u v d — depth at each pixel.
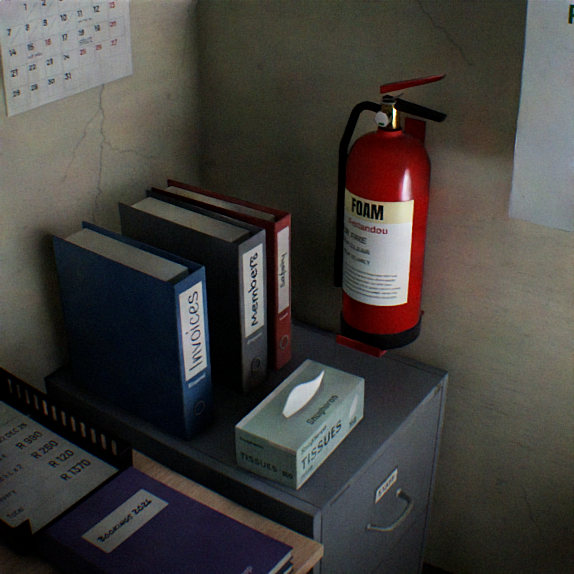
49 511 1.181
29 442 1.332
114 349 1.443
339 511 1.319
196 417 1.418
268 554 1.084
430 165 1.449
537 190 1.266
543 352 1.514
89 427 1.319
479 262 1.539
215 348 1.539
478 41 1.416
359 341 1.517
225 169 1.830
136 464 1.307
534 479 1.606
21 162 1.436
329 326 1.794
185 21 1.721
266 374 1.583
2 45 1.344
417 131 1.528
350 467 1.352
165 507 1.168
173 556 1.074
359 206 1.441
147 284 1.334
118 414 1.474
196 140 1.828
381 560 1.556
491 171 1.473
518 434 1.598
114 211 1.658
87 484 1.246
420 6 1.458
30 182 1.462
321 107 1.640
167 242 1.527
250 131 1.758
